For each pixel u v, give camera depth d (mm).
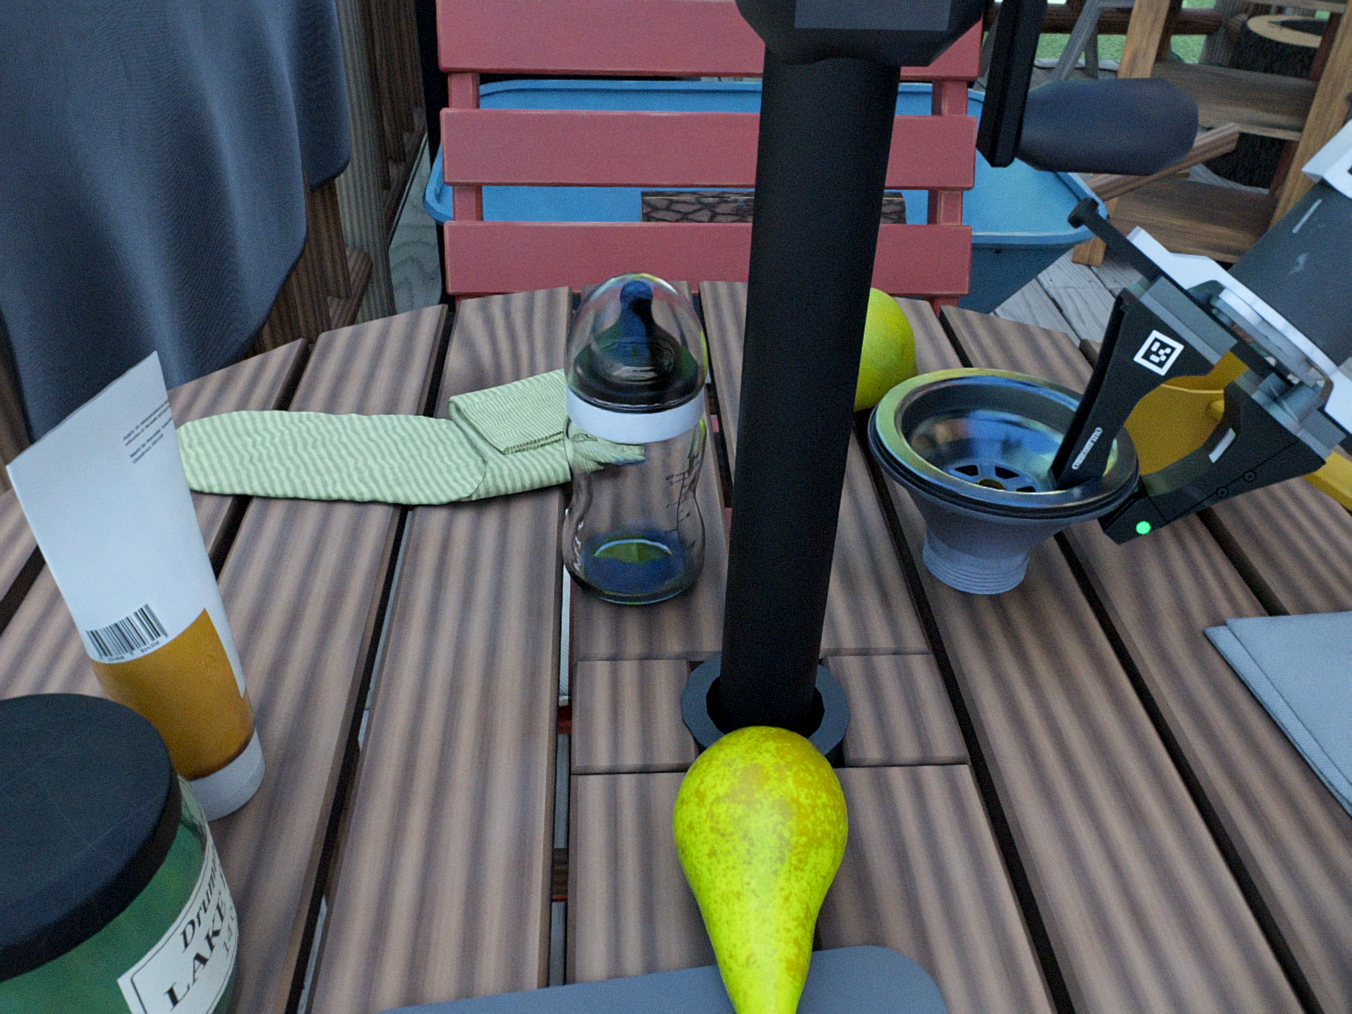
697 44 929
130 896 284
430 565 524
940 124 955
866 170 315
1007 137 320
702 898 355
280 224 1435
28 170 812
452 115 925
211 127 1160
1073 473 473
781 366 349
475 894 384
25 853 280
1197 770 442
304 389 646
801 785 357
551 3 915
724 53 932
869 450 632
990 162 325
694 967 365
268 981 357
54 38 850
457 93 932
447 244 943
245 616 492
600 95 1704
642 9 921
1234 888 397
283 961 362
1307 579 538
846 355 349
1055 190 1465
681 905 384
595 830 407
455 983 358
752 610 408
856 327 346
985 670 480
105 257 904
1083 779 434
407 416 615
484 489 557
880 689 469
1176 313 447
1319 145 2286
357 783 422
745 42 931
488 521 552
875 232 332
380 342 694
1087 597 539
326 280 1907
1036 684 475
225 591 504
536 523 552
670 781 427
